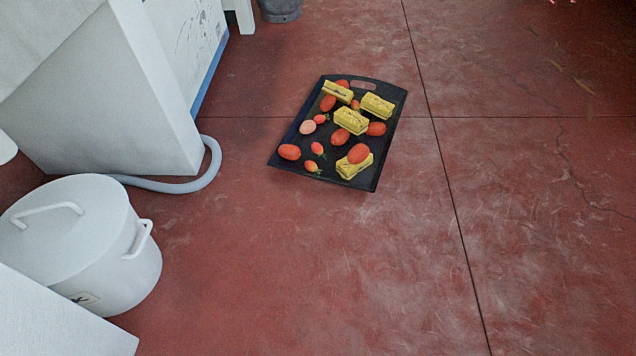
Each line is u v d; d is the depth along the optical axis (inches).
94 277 24.60
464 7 64.20
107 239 24.27
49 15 17.14
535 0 64.68
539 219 34.34
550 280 30.33
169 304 30.53
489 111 45.11
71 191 26.83
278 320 29.23
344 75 48.95
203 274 32.23
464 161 39.73
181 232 35.30
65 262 23.11
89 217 25.09
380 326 28.53
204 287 31.40
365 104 44.55
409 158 40.41
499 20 60.47
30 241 23.86
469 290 30.10
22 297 17.96
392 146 41.79
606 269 30.75
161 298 30.91
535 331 27.71
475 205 35.77
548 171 38.22
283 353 27.54
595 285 29.87
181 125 35.99
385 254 32.70
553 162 39.02
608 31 56.39
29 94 31.60
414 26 60.41
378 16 63.35
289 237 34.37
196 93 45.31
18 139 36.56
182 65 41.13
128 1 26.70
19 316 17.81
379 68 52.53
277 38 59.79
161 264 32.75
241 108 47.80
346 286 30.87
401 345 27.51
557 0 64.24
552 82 48.46
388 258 32.42
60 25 17.83
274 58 55.68
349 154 37.03
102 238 24.27
